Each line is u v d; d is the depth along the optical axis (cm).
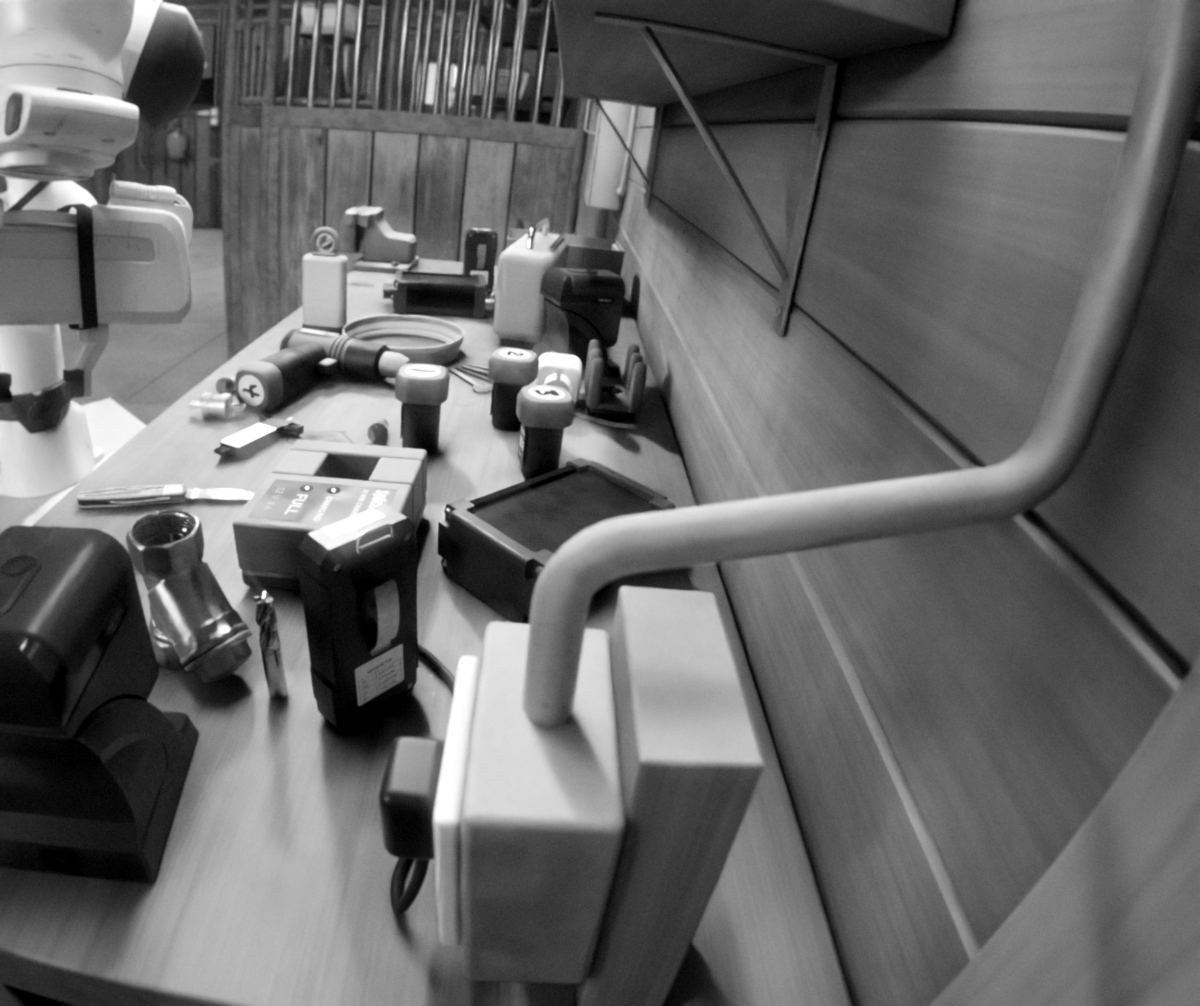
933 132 32.3
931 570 30.9
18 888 27.0
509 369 80.0
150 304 40.5
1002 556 25.8
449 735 24.8
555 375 88.3
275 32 216.3
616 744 24.0
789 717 45.4
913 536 32.8
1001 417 26.6
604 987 27.0
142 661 32.8
